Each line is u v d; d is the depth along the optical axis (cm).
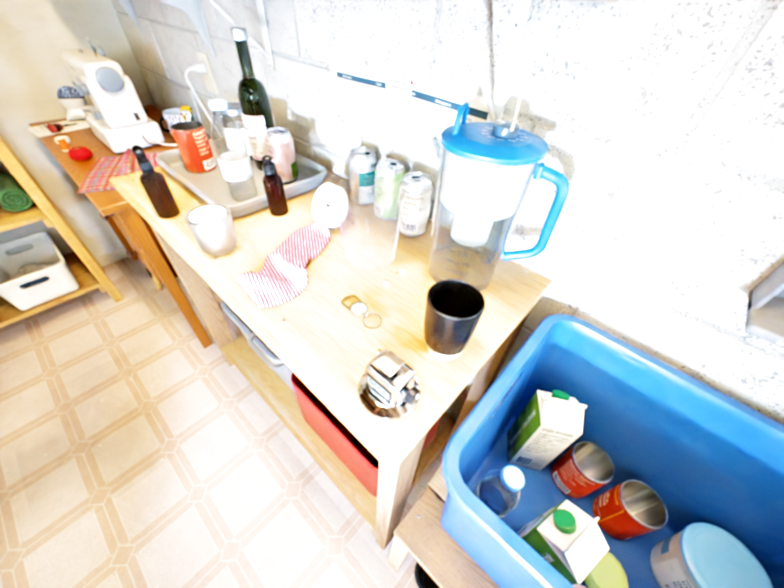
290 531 101.0
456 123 42.5
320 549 98.1
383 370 37.7
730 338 46.8
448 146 42.3
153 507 103.9
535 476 69.2
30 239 155.8
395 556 80.7
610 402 59.9
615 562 57.0
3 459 112.0
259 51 88.1
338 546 98.8
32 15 126.5
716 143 38.2
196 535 99.2
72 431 119.7
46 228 160.5
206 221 61.7
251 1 80.1
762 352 45.1
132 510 103.1
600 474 64.3
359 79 68.6
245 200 70.0
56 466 111.2
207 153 84.5
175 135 79.5
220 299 171.2
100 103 108.7
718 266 43.7
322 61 74.0
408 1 54.3
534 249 51.9
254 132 81.2
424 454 105.9
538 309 67.2
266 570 94.1
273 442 120.0
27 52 130.0
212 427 122.9
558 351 62.6
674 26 36.1
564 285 60.5
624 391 57.2
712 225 42.1
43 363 139.4
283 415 113.2
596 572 56.0
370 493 95.9
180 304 128.2
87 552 95.3
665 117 40.2
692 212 42.8
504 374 49.4
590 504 65.9
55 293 146.9
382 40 61.1
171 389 133.3
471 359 47.5
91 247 177.9
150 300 168.5
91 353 144.0
